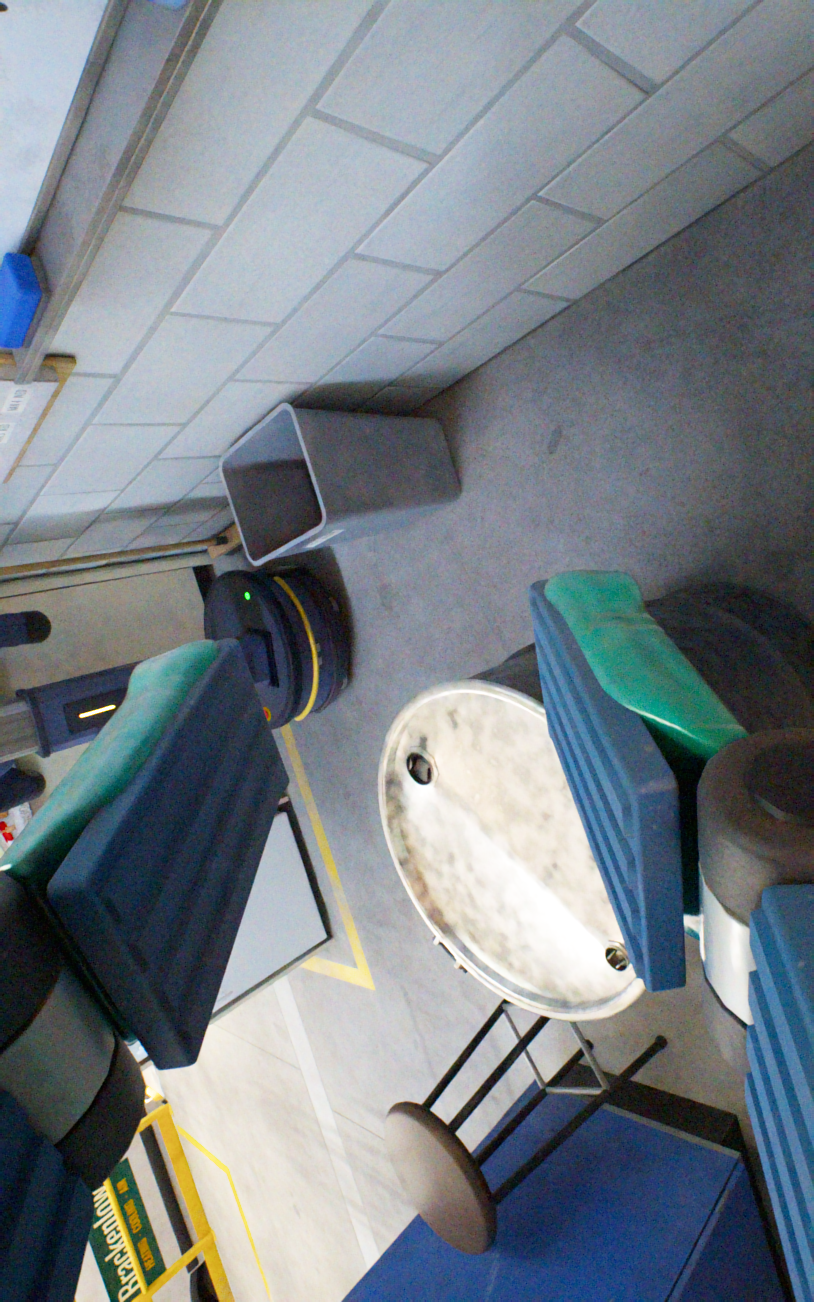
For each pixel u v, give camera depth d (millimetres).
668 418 1339
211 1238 5432
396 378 1533
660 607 1197
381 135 780
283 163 775
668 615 1135
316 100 704
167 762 67
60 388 1096
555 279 1276
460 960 1008
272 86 668
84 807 60
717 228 1197
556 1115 1814
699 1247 1364
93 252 682
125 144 566
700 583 1372
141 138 564
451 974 2313
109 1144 56
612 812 59
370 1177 3163
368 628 2152
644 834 52
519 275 1220
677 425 1331
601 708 60
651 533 1423
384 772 1024
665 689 60
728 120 950
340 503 1452
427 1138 1373
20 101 588
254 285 997
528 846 879
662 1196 1493
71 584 2352
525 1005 931
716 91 880
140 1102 60
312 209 869
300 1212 3934
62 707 1667
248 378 1300
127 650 2440
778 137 1031
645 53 777
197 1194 5457
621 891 59
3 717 1590
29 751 1649
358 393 1547
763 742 51
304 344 1231
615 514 1469
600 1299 1321
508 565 1704
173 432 1446
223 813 78
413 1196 1478
